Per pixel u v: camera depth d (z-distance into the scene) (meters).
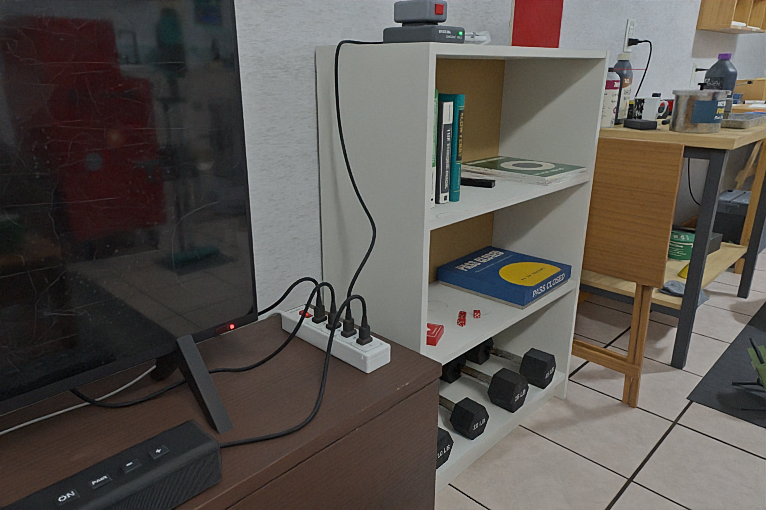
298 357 0.922
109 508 0.545
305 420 0.748
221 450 0.700
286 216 1.129
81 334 0.669
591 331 2.082
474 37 1.118
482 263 1.528
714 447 1.458
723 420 1.569
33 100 0.582
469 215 1.082
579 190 1.471
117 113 0.643
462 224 1.566
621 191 1.425
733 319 2.193
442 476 1.233
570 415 1.580
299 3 1.042
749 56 3.379
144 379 0.858
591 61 1.377
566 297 1.568
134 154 0.666
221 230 0.774
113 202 0.661
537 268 1.492
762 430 1.530
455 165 1.114
